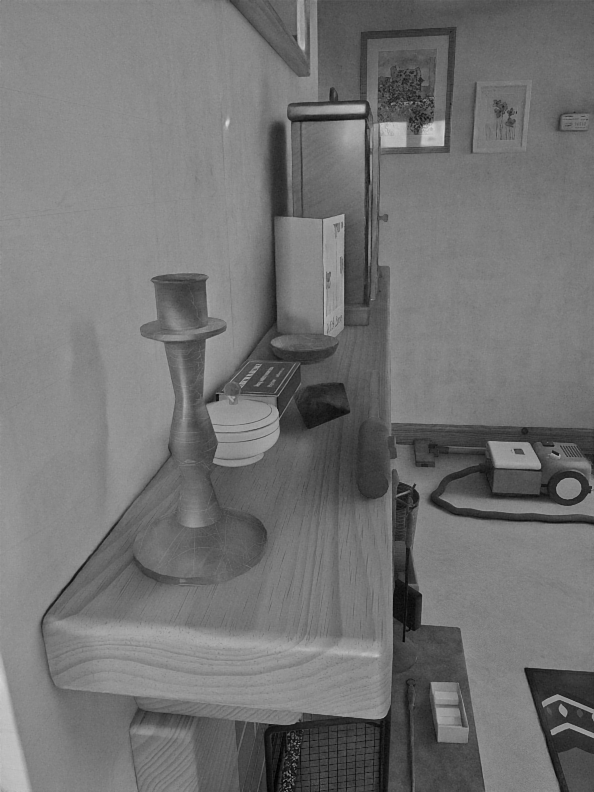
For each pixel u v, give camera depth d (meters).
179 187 0.550
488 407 3.303
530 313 3.115
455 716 1.605
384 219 0.962
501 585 2.225
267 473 0.495
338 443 0.548
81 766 0.392
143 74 0.463
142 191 0.467
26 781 0.332
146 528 0.404
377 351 0.835
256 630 0.323
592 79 2.749
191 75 0.574
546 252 3.011
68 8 0.352
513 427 3.310
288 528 0.416
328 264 0.845
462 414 3.335
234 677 0.326
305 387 0.577
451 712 1.615
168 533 0.380
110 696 0.433
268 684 0.325
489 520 2.647
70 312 0.365
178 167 0.546
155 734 0.459
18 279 0.312
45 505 0.343
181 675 0.331
